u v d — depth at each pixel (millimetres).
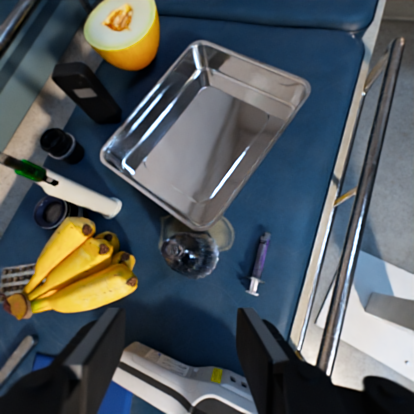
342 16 416
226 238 339
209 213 353
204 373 267
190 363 301
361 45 395
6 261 398
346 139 429
